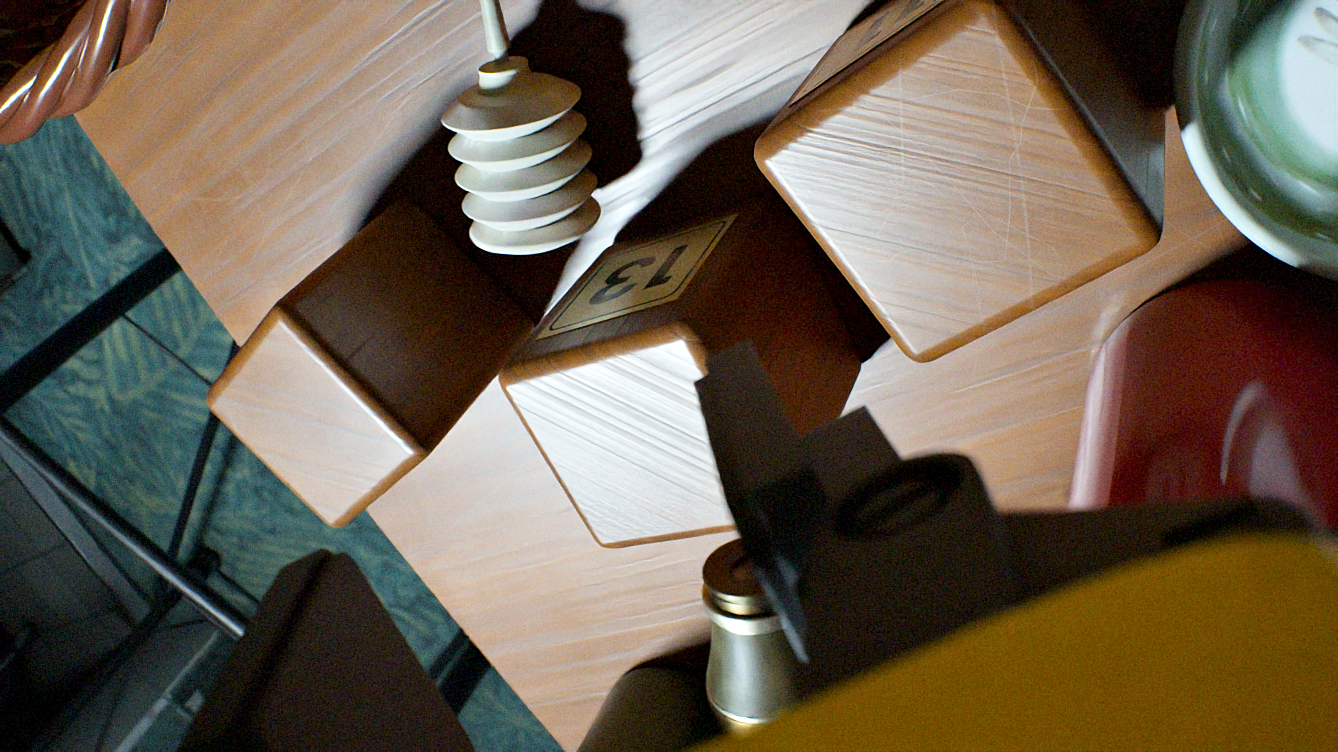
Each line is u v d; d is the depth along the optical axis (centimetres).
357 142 36.2
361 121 35.7
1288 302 26.5
